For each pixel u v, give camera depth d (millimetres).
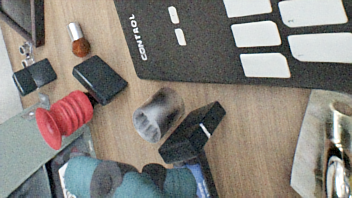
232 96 208
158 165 146
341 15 133
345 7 132
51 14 368
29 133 383
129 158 326
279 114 187
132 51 244
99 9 294
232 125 215
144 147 300
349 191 141
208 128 194
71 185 115
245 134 209
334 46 138
